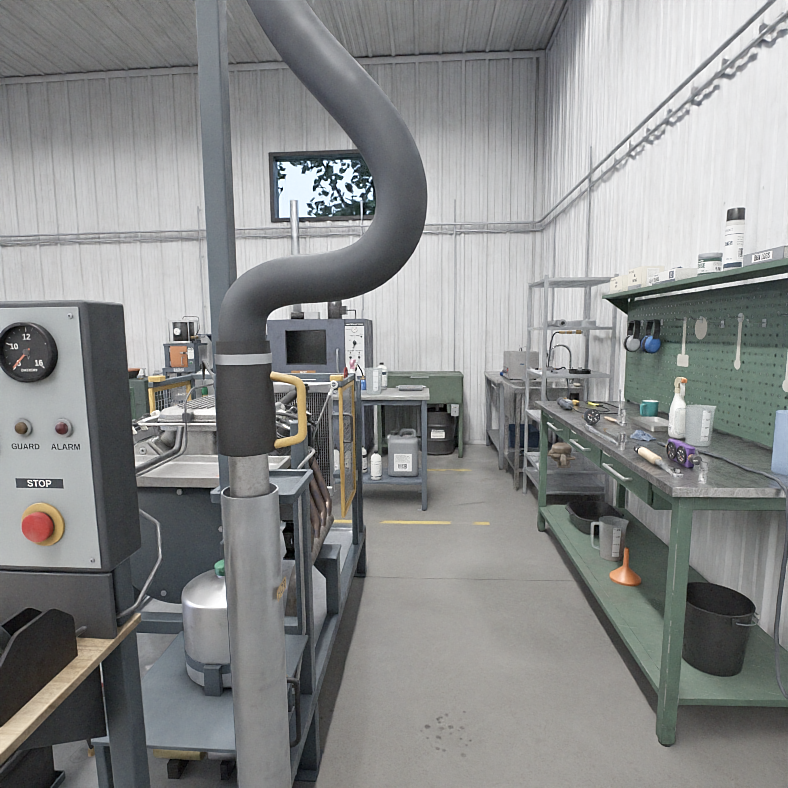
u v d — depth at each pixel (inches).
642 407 102.81
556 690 74.65
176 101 230.30
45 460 27.19
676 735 65.77
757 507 59.48
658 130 114.64
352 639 87.86
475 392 238.12
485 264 229.89
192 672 48.43
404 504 157.03
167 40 206.26
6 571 28.29
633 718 68.89
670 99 104.08
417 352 236.97
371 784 59.24
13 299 247.37
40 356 26.32
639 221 124.75
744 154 83.19
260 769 32.29
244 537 30.27
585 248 167.84
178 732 42.71
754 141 79.78
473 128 223.53
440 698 73.34
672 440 70.79
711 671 66.97
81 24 195.31
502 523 140.60
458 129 223.99
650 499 68.44
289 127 228.31
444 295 233.63
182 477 53.22
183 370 228.69
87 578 27.93
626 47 131.89
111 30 199.35
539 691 74.50
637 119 125.33
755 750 63.04
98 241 240.29
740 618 64.75
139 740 31.38
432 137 224.89
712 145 92.57
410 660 82.03
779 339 72.88
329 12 191.01
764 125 78.44
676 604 61.38
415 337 236.94
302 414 30.62
